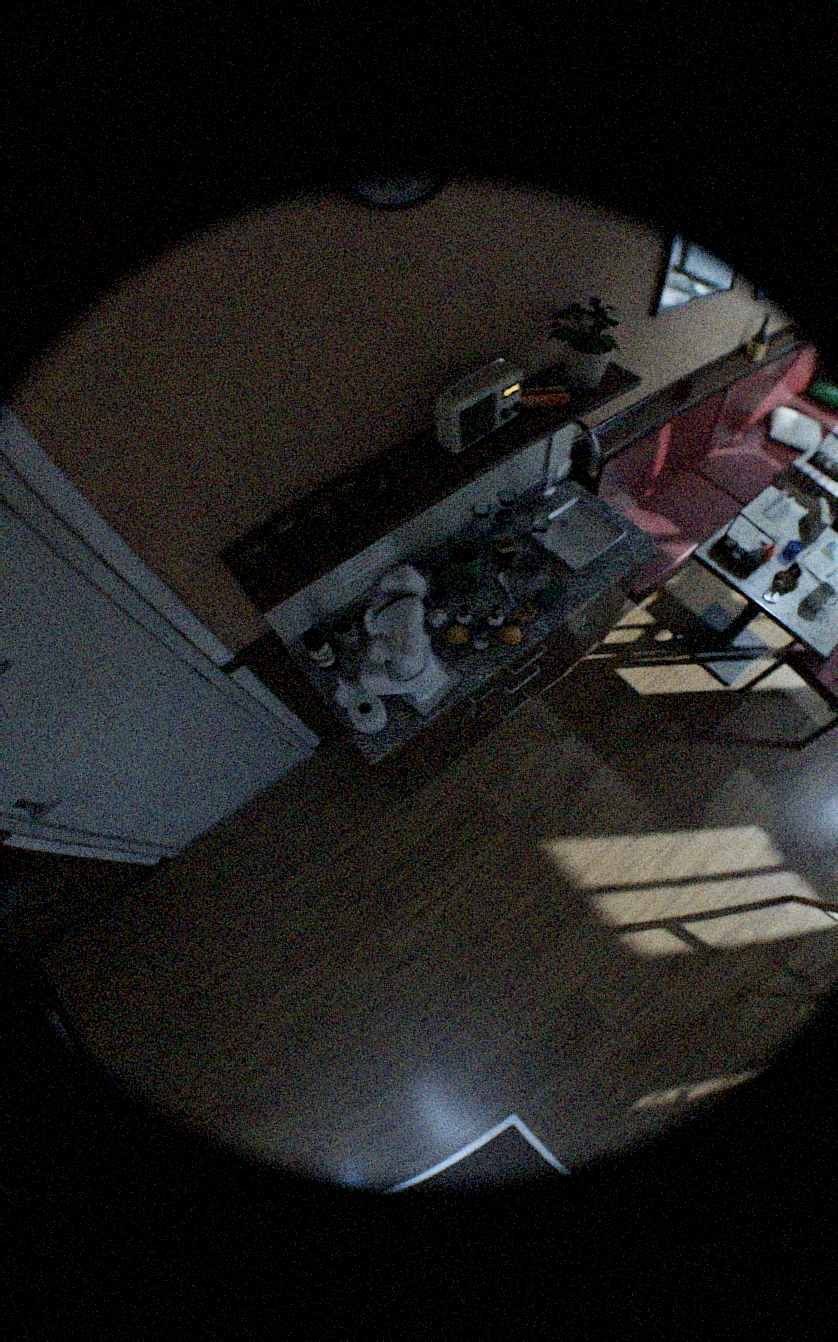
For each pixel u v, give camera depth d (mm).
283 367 894
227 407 885
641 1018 1756
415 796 2252
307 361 916
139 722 1406
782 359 2132
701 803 2112
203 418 870
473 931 1974
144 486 893
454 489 1154
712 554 1833
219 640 1354
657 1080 1636
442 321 1032
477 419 1117
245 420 931
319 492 1205
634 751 2251
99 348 651
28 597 893
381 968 1939
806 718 2230
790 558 1796
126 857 1888
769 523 1882
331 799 2281
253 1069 1783
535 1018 1801
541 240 990
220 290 706
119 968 1995
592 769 2233
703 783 2151
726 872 1968
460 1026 1813
